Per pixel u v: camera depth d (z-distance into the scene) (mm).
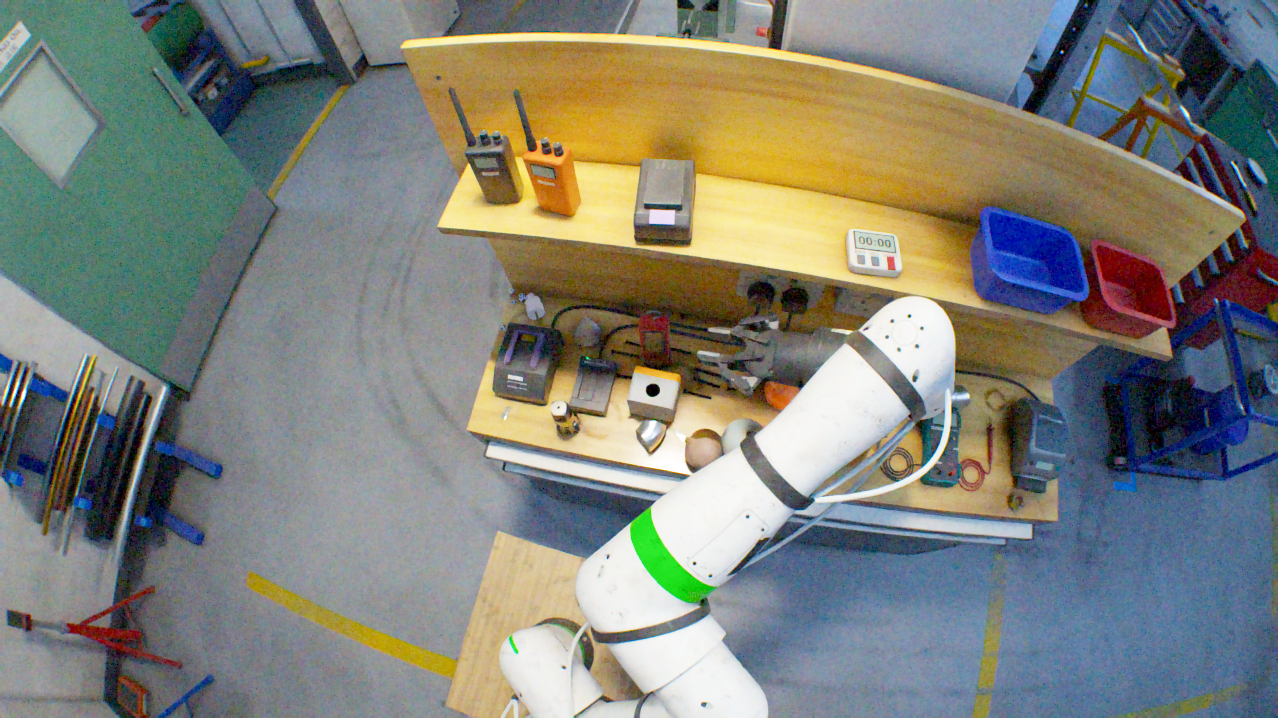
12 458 899
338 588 1771
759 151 698
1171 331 1843
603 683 1016
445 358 2148
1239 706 1205
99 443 1586
